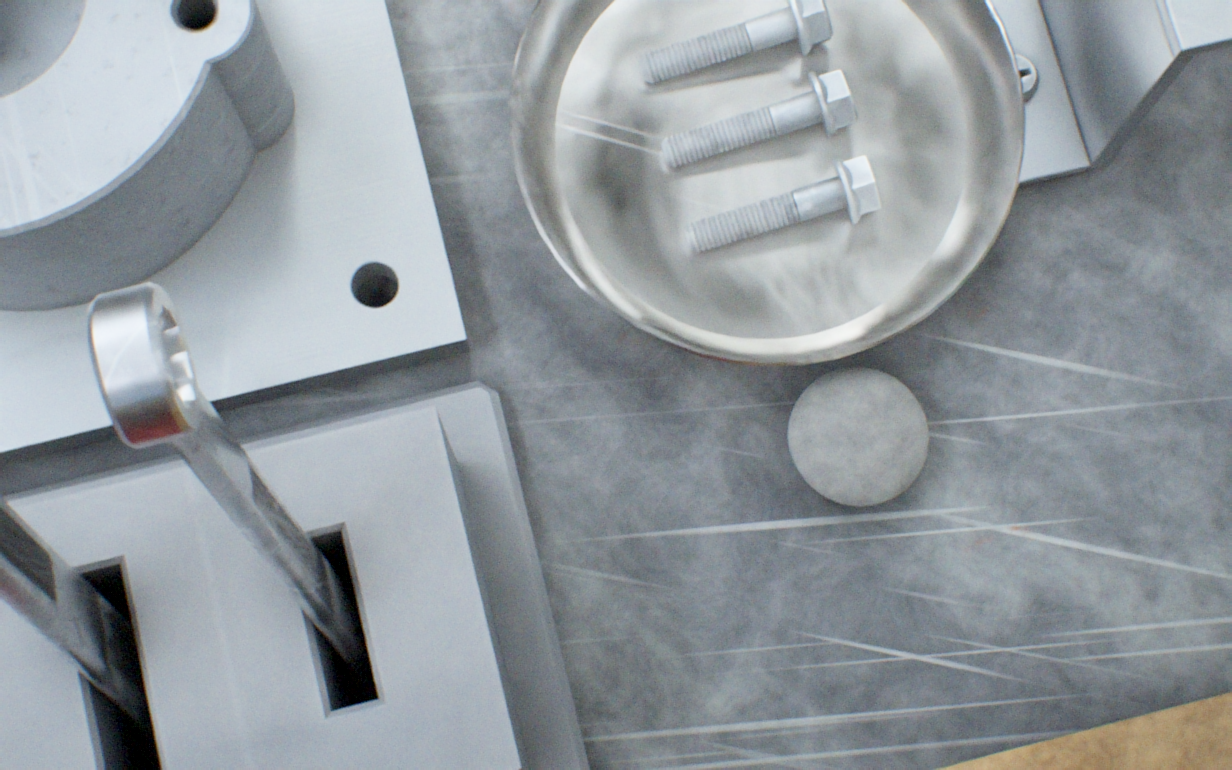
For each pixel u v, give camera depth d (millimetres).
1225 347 377
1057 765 348
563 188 376
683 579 365
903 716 361
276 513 273
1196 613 366
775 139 379
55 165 321
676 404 372
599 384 372
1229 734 350
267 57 342
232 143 352
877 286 374
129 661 311
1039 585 367
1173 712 351
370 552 307
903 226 376
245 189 368
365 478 309
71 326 362
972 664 363
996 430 372
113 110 323
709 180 377
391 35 375
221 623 304
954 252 369
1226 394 375
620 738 359
